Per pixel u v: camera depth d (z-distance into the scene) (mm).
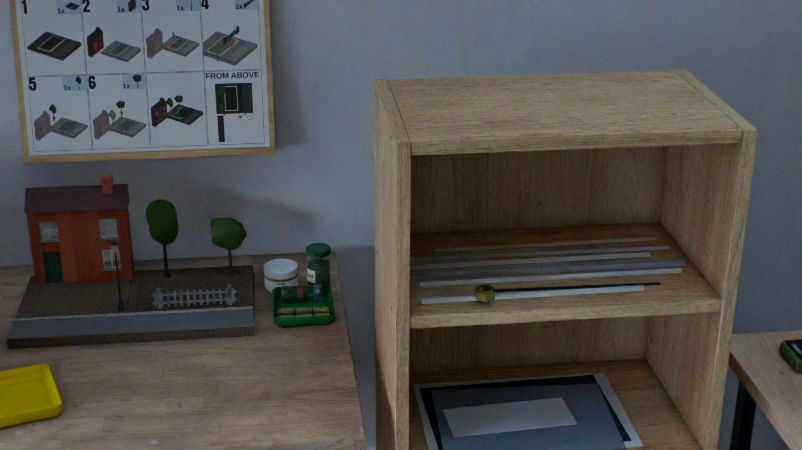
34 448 1695
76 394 1828
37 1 2042
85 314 2028
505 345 2050
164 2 2067
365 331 2392
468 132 1612
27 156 2090
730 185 1680
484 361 2058
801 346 1943
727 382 2545
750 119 2308
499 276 1799
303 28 2134
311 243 2302
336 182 2258
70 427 1744
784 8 2226
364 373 2430
